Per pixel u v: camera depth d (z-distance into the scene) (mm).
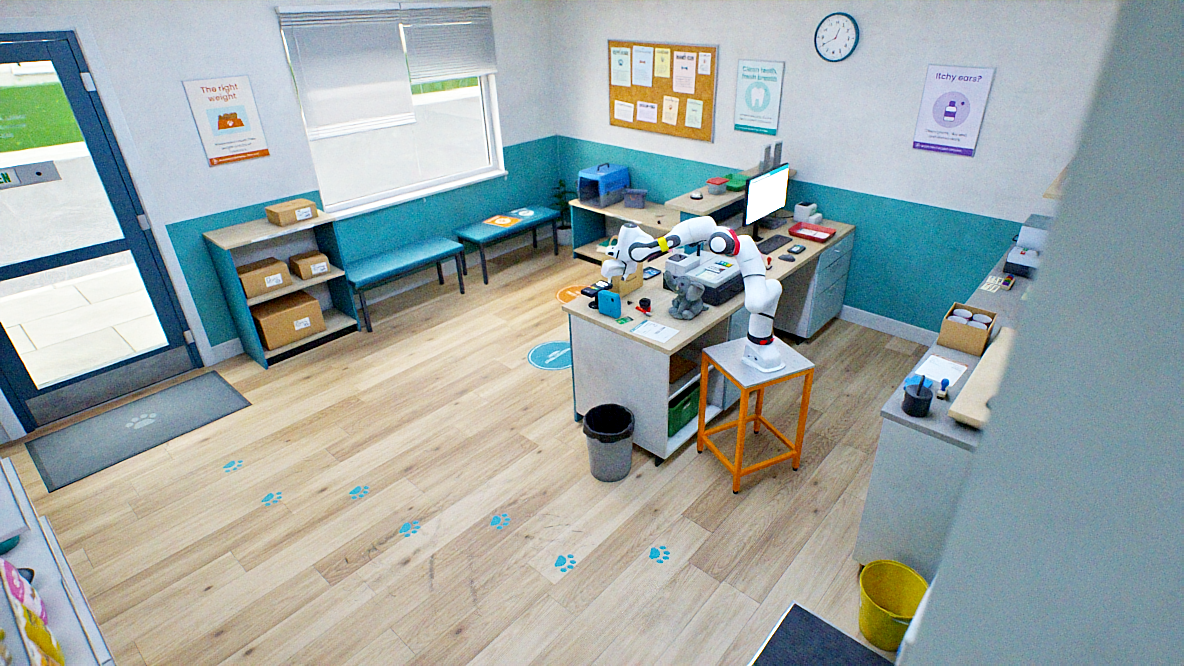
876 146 4191
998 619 720
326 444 3541
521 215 5686
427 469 3353
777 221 4462
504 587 2691
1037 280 566
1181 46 451
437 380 4110
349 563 2809
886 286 4503
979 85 3673
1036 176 3661
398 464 3389
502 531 2968
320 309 4436
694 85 4914
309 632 2509
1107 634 643
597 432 3093
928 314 4378
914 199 4156
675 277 3470
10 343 3467
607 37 5306
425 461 3409
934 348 2731
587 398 3545
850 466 3352
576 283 5436
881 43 3941
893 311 4538
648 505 3111
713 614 2569
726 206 4303
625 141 5596
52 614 1956
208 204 4004
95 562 2821
